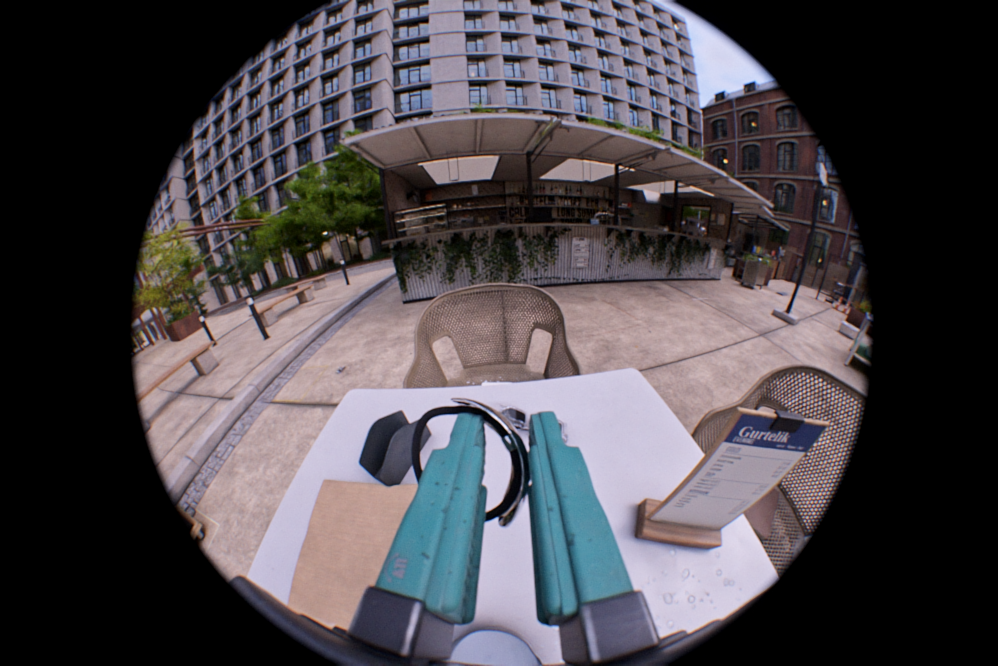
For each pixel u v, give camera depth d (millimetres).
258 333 2893
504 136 1934
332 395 1403
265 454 811
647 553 140
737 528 113
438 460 56
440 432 346
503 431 88
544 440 64
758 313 2152
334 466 264
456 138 1871
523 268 3350
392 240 2608
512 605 117
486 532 197
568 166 3355
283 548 120
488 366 978
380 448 277
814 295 3131
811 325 1552
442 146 2034
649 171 2635
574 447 59
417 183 3812
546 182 4779
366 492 222
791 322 1677
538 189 4856
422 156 2230
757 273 3117
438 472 51
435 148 2056
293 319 3368
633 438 295
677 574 104
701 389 1161
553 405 388
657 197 4607
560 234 3045
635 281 3711
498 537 191
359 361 1848
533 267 3365
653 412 333
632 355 1649
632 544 155
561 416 362
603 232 3180
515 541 185
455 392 439
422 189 4471
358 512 196
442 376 866
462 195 4709
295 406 1253
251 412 1104
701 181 2446
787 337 1445
